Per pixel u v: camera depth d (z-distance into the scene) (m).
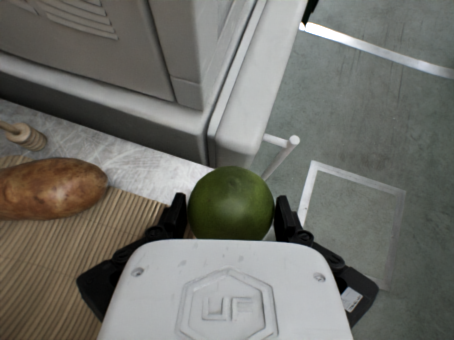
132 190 0.251
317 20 1.381
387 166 1.199
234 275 0.116
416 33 1.410
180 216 0.185
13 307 0.216
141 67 0.214
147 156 0.260
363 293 0.136
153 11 0.151
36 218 0.195
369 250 1.096
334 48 1.343
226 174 0.195
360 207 1.140
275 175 1.150
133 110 0.272
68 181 0.194
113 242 0.233
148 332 0.093
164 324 0.095
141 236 0.236
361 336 1.011
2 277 0.220
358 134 1.229
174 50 0.181
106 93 0.274
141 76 0.228
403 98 1.299
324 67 1.308
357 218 1.127
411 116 1.276
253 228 0.185
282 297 0.108
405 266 1.091
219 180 0.191
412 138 1.246
